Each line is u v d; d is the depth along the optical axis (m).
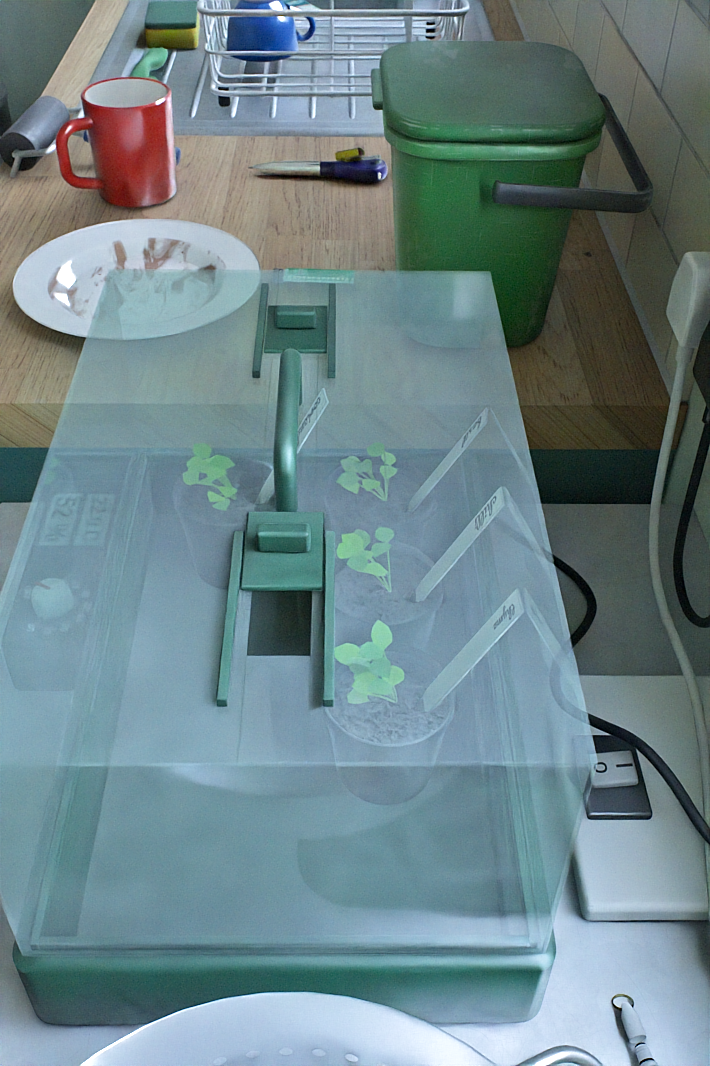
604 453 0.805
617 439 0.796
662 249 0.816
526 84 0.752
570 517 0.758
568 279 0.915
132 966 0.451
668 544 0.738
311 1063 0.402
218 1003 0.383
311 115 1.195
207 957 0.453
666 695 0.617
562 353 0.826
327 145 1.125
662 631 0.676
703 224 0.725
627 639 0.671
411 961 0.453
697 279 0.595
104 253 0.916
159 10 1.371
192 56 1.342
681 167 0.771
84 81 1.260
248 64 1.322
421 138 0.704
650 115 0.848
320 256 0.940
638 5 0.883
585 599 0.697
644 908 0.519
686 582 0.710
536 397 0.781
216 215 0.999
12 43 2.578
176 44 1.351
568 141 0.705
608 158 0.979
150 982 0.456
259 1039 0.395
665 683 0.623
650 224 0.848
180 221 0.943
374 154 1.109
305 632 0.652
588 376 0.803
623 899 0.521
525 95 0.736
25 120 1.050
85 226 0.979
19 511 0.756
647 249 0.856
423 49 0.806
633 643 0.668
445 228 0.753
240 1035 0.393
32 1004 0.476
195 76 1.288
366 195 1.035
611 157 0.969
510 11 1.485
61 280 0.880
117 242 0.922
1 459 0.803
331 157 1.102
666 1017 0.494
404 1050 0.388
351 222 0.991
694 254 0.606
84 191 1.034
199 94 1.239
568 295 0.894
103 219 0.990
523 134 0.697
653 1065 0.470
